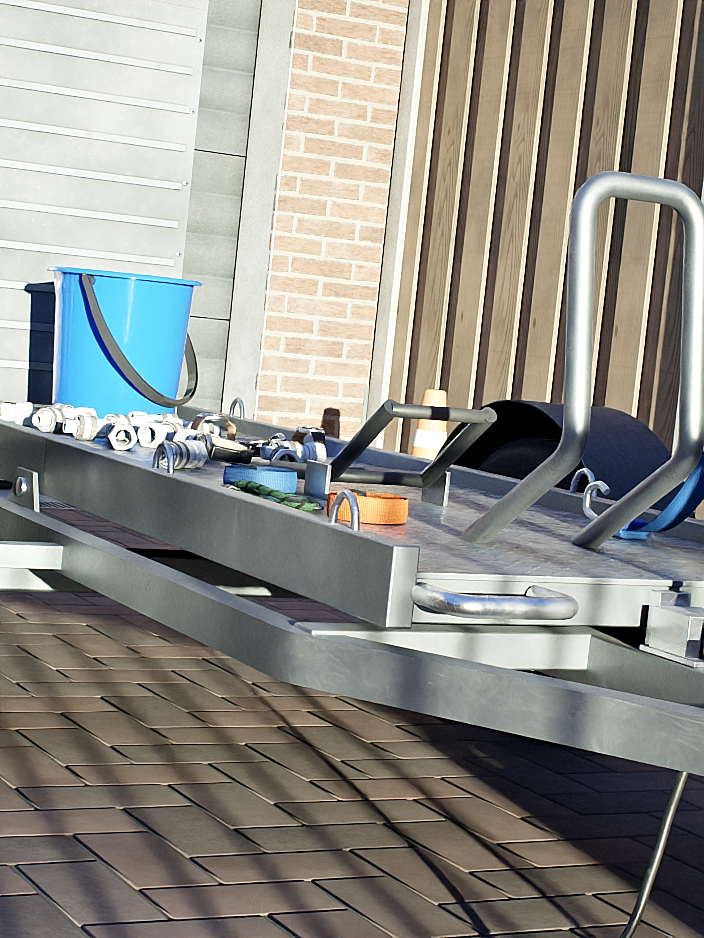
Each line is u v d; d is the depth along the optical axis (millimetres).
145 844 2274
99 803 2437
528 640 2014
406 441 6080
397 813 2542
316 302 6106
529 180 5514
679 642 1919
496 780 2786
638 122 5075
